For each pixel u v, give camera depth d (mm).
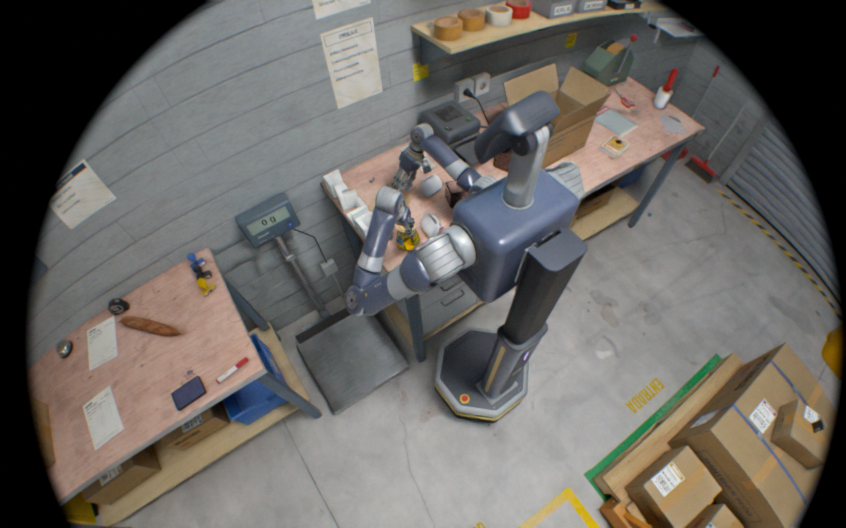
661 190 2738
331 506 1831
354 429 1999
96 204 1065
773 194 2442
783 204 2411
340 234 1935
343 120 1423
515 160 754
